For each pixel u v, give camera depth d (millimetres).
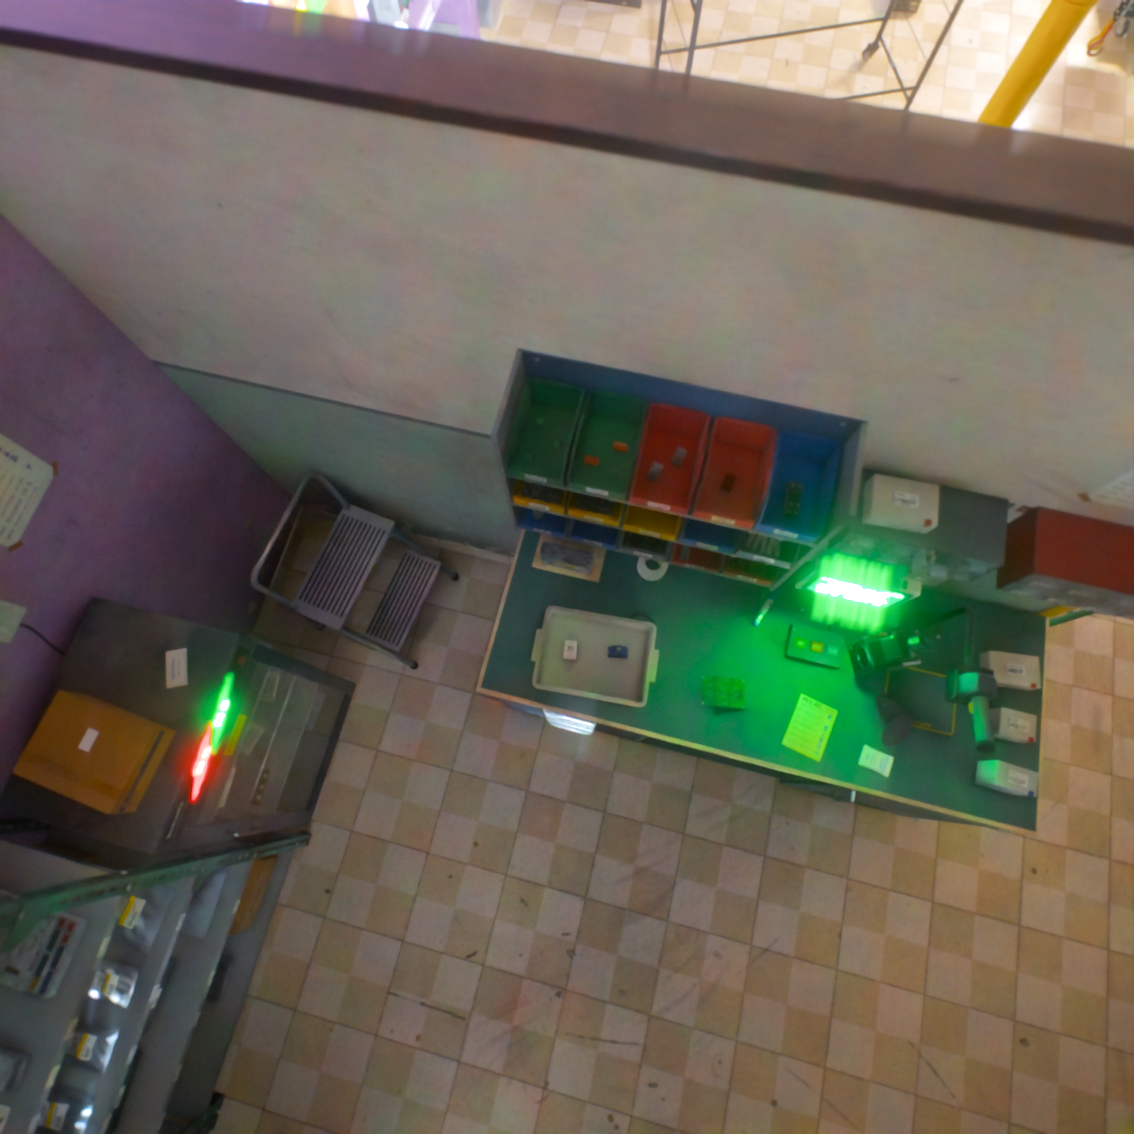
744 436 1437
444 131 927
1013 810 1804
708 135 850
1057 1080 2341
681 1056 2382
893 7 3466
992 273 922
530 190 986
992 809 1806
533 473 1422
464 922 2518
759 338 1164
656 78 880
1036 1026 2388
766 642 1947
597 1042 2399
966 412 1211
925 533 1420
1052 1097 2327
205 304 1520
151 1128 1954
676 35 3806
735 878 2544
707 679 1907
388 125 940
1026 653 1924
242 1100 2369
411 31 914
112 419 1791
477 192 1014
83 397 1684
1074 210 806
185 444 2095
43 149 1166
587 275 1123
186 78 951
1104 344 988
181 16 931
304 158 1036
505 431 1384
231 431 2252
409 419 1819
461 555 2936
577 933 2501
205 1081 2276
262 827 2178
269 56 905
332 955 2495
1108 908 2492
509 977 2463
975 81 3663
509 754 2690
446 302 1290
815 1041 2388
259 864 2349
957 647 1932
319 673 2340
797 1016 2411
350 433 2013
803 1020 2407
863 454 1286
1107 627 2791
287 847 2420
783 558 1529
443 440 1892
